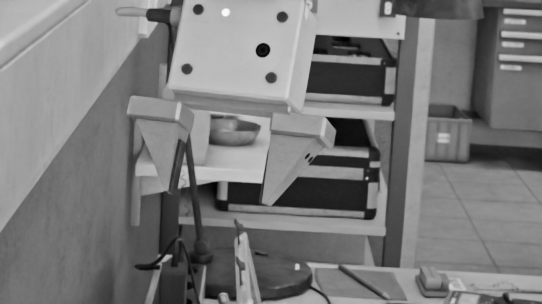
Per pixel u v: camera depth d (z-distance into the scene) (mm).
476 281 2012
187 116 816
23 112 822
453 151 6634
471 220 5567
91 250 1737
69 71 1011
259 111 799
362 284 1960
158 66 2710
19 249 1190
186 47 806
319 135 779
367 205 3075
